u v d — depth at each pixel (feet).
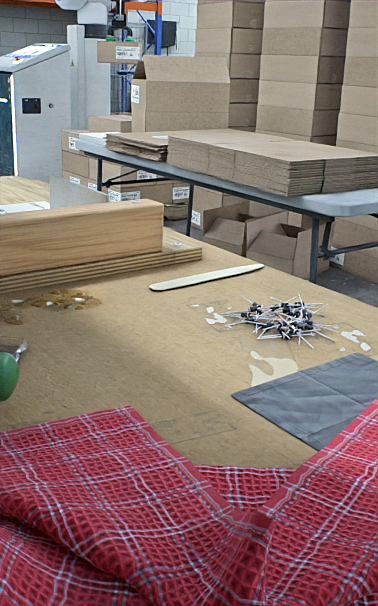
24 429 1.566
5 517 1.252
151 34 37.391
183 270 2.823
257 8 13.811
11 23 32.975
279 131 13.689
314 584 1.077
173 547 1.174
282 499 1.321
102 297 2.474
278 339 2.157
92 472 1.374
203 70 11.472
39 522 1.191
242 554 1.024
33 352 2.000
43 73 17.784
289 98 13.327
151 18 37.320
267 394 1.789
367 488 1.363
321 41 12.535
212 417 1.674
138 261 2.788
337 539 1.206
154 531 1.207
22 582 1.047
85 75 19.234
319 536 1.218
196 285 2.642
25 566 1.083
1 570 1.037
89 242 2.644
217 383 1.850
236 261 2.975
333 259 13.378
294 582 1.095
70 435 1.548
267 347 2.094
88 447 1.496
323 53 12.647
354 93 12.259
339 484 1.374
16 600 1.011
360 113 12.221
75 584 1.103
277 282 2.713
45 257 2.550
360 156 7.652
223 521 1.237
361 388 1.845
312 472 1.411
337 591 1.065
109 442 1.523
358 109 12.245
